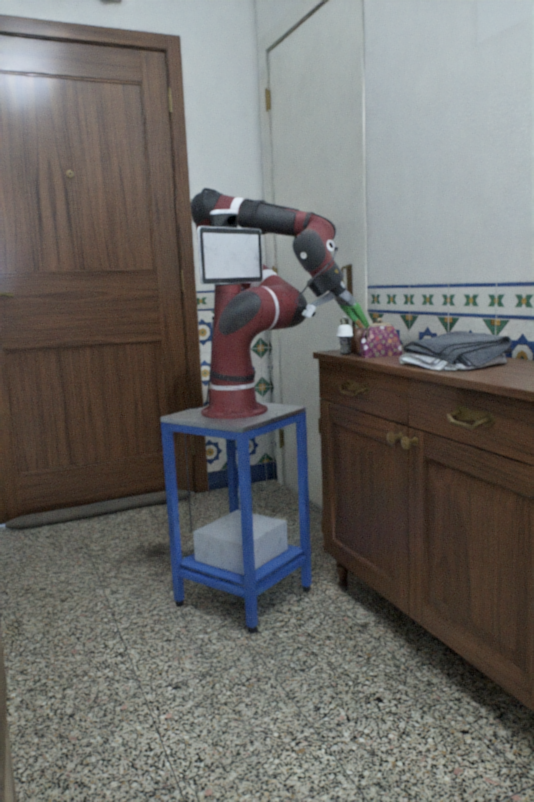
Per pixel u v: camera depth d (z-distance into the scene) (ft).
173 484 6.550
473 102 5.752
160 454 10.164
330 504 6.810
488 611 4.679
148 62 9.223
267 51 9.483
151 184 9.488
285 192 9.458
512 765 4.428
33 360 9.214
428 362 5.075
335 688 5.331
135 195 9.450
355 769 4.448
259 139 10.045
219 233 6.064
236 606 6.747
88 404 9.618
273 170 9.766
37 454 9.427
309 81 8.445
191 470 10.405
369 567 6.197
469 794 4.198
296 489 10.265
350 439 6.285
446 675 5.443
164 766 4.551
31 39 8.586
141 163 9.418
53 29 8.635
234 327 6.052
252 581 6.113
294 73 8.801
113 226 9.388
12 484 9.316
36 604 6.979
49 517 9.275
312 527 8.809
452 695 5.183
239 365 6.243
